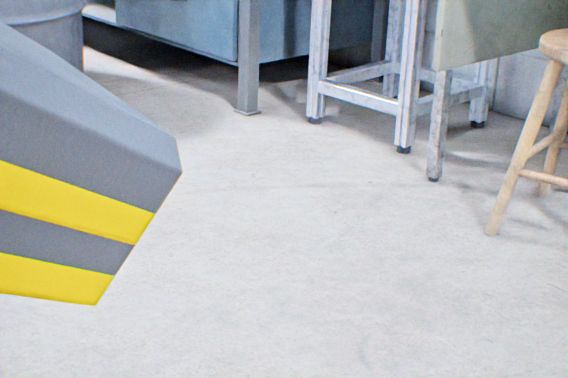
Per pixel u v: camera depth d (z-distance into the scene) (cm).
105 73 349.0
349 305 199.4
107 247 7.8
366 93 288.9
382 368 178.2
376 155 281.6
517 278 213.4
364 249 223.9
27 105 6.1
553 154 249.0
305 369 176.9
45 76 6.4
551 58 218.0
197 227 231.4
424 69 316.5
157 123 300.4
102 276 8.0
